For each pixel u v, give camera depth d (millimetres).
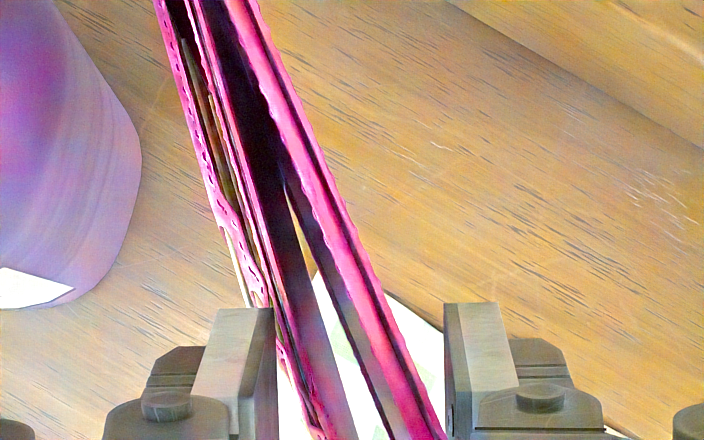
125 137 348
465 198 396
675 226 397
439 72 398
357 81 397
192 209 393
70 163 277
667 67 347
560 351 198
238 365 184
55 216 280
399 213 395
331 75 397
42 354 389
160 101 394
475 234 395
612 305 395
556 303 395
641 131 398
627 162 398
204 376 180
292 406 388
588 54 372
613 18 336
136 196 386
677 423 159
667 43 332
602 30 348
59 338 389
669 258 396
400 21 398
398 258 394
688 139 394
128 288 391
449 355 191
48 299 351
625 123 398
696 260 397
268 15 397
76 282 354
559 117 398
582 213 396
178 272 392
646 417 393
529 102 398
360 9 398
